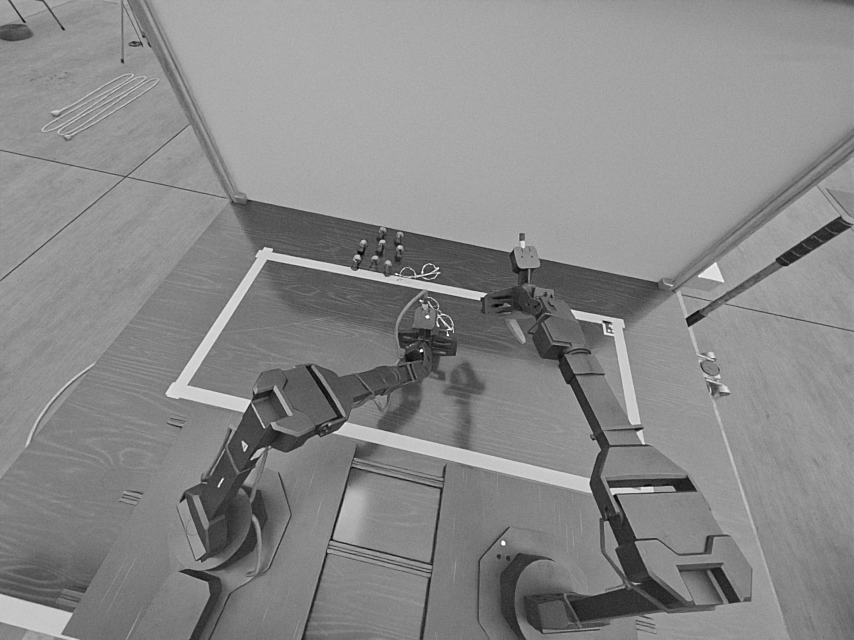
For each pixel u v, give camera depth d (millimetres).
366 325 903
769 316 2205
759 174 752
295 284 960
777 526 1501
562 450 761
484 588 584
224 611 547
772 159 722
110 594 547
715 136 707
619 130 734
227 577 564
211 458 670
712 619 614
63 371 1622
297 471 670
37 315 1775
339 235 1085
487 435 766
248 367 810
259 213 1111
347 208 1089
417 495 686
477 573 602
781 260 1139
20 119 2730
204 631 526
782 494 1580
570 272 1078
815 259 2575
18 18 3794
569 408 819
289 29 700
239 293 927
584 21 598
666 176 797
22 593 557
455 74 708
